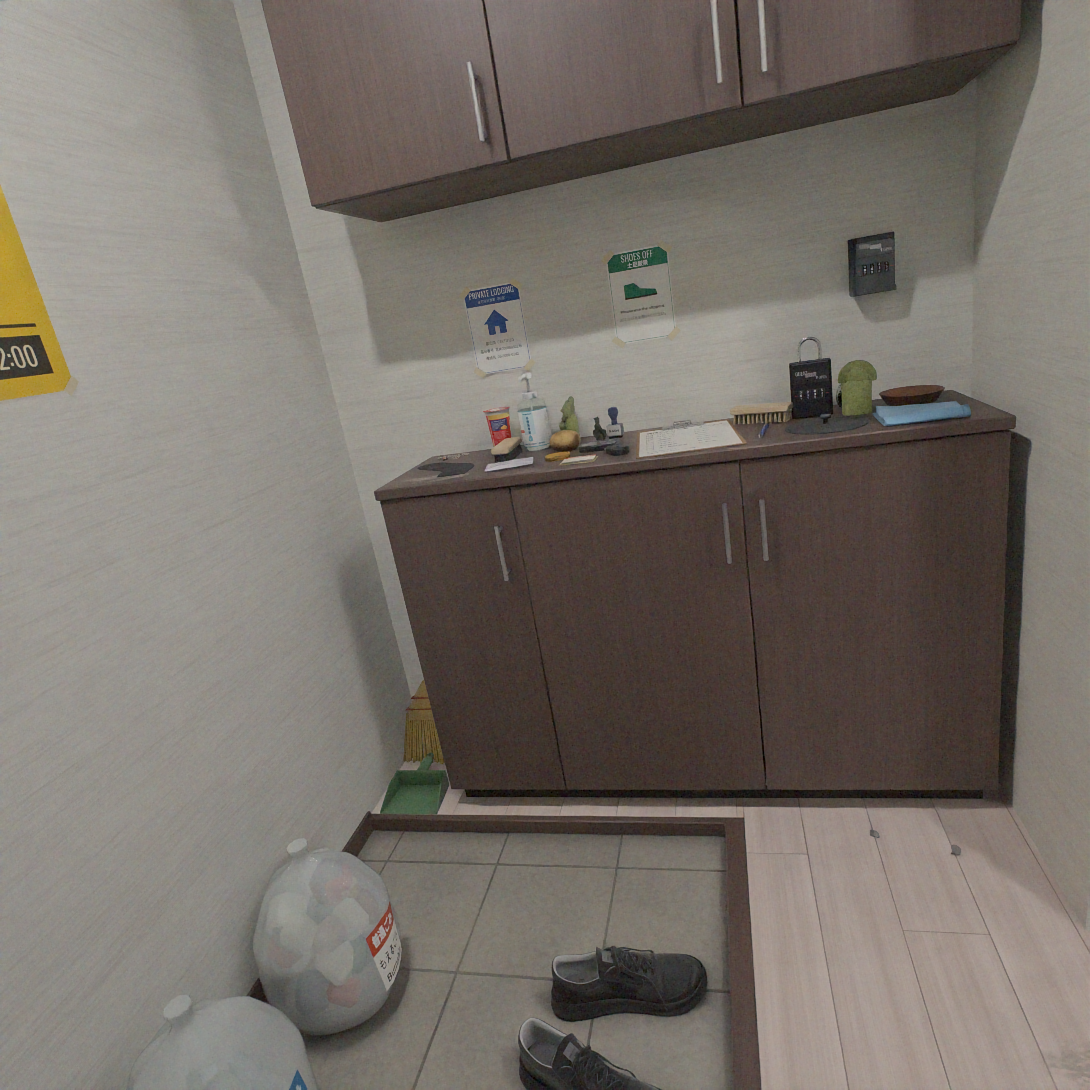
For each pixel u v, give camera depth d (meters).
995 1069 1.088
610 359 1.759
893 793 1.665
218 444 1.485
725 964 1.377
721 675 1.589
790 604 1.500
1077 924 1.292
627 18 1.226
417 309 1.818
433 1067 1.278
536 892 1.630
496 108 1.316
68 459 1.143
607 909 1.550
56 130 1.174
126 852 1.184
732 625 1.543
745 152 1.549
